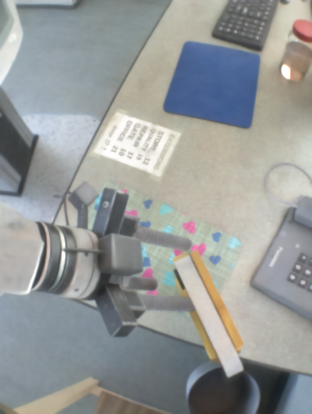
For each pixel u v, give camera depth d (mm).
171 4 852
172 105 713
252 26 770
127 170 669
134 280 413
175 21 821
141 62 771
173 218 626
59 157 1257
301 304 511
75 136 1285
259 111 700
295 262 547
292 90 717
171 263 597
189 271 383
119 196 331
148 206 638
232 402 1129
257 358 528
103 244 300
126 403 1051
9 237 241
